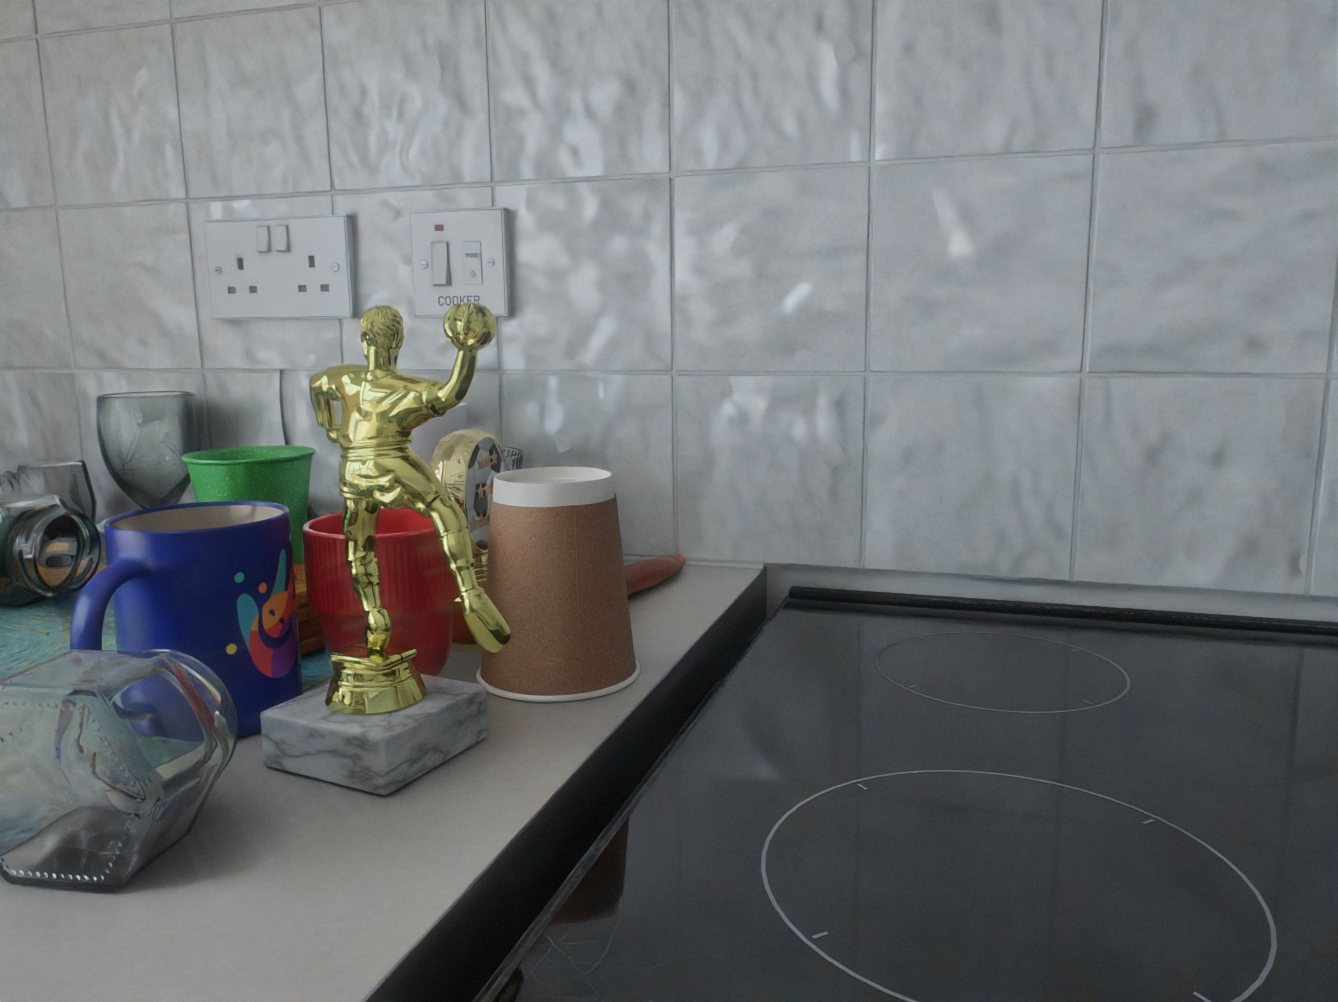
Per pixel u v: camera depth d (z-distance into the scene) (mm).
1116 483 721
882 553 778
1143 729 519
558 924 355
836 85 732
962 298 730
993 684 585
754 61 746
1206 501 705
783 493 793
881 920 356
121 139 918
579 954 338
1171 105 672
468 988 351
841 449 774
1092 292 705
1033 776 467
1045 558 743
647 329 803
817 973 327
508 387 847
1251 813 430
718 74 755
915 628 693
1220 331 685
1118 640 663
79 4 908
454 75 816
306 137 863
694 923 355
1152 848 402
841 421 770
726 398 793
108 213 936
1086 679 592
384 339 416
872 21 718
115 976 305
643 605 701
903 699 563
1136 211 689
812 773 472
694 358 796
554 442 843
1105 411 715
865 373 761
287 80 860
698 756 492
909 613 729
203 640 464
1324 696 562
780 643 664
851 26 722
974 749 497
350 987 299
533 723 496
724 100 757
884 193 734
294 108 862
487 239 821
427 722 437
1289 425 683
